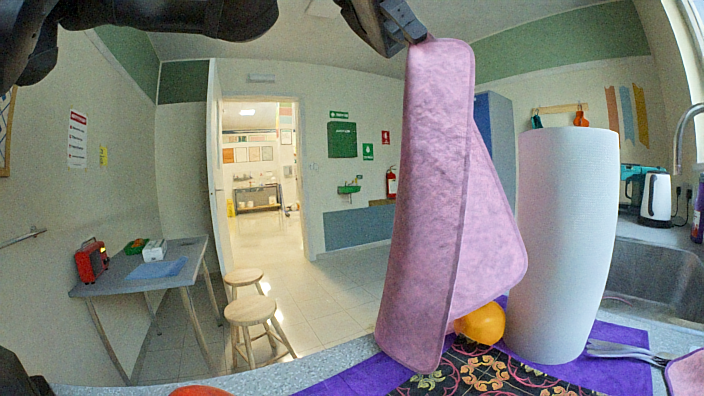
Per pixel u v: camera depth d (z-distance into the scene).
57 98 0.404
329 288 2.316
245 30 0.252
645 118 0.950
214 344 1.348
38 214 0.351
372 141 3.412
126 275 0.759
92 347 0.531
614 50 1.010
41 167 0.366
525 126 1.921
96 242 0.728
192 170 2.250
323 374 0.212
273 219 6.254
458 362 0.209
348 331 1.616
